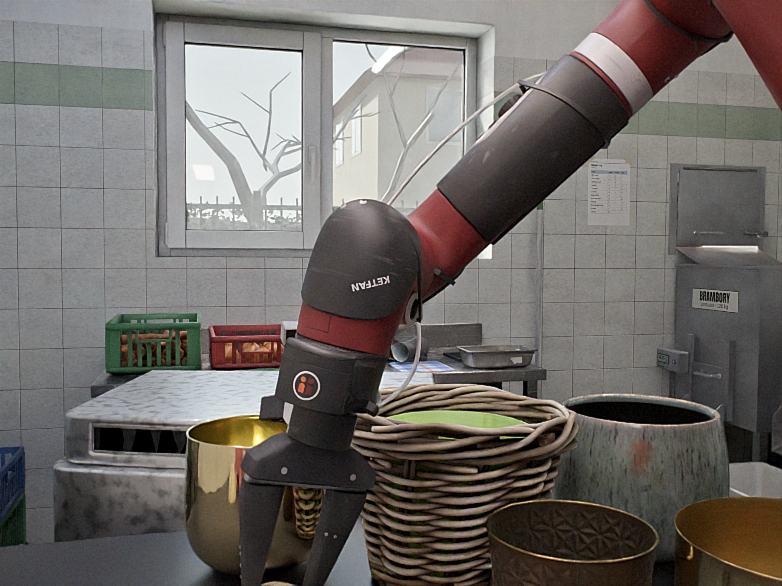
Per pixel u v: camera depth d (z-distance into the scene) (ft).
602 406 3.790
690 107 11.400
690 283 10.997
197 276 9.767
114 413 4.645
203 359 9.250
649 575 2.229
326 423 2.072
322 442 2.072
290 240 10.618
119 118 9.446
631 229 11.258
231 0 9.710
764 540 2.275
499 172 2.393
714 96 11.492
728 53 11.530
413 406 3.493
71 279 9.400
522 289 10.878
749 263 11.094
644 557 2.172
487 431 2.671
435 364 8.908
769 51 1.764
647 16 2.275
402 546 2.874
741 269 9.926
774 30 1.739
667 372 11.524
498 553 2.274
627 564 2.132
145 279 9.615
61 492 4.526
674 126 11.350
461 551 2.819
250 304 9.949
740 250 11.592
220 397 5.168
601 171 11.088
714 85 11.482
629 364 11.359
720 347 10.367
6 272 9.216
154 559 3.331
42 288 9.324
